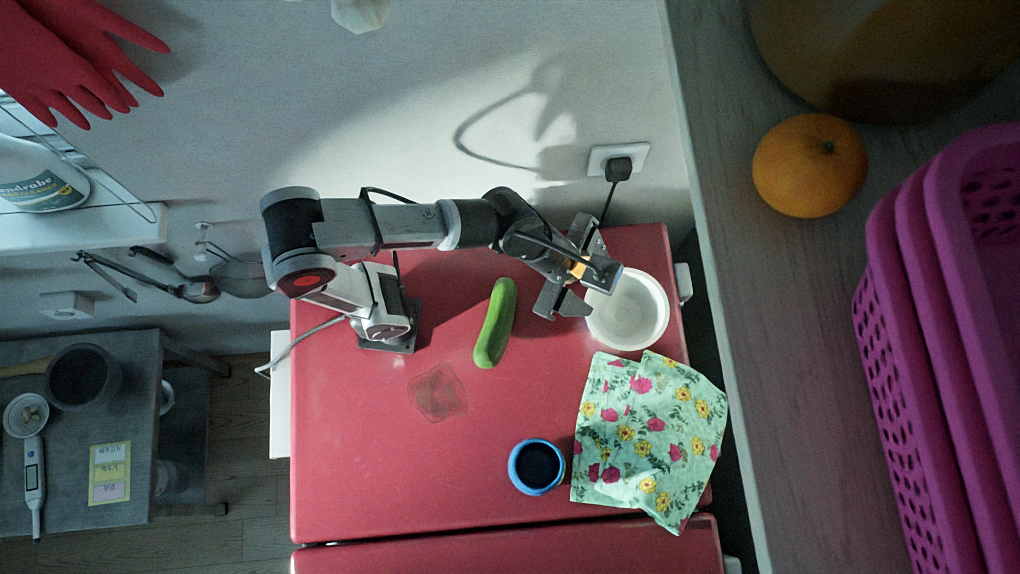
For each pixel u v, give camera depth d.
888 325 0.319
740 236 0.422
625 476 1.004
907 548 0.366
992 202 0.330
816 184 0.383
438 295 1.122
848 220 0.425
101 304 1.486
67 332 1.664
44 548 1.942
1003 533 0.263
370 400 1.074
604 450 1.029
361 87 0.810
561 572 1.000
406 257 1.141
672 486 0.984
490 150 0.983
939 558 0.320
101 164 0.927
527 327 1.105
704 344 1.349
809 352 0.401
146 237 1.025
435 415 1.066
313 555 1.011
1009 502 0.269
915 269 0.295
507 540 1.013
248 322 1.719
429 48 0.752
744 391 0.395
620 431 1.010
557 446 0.971
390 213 0.739
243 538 1.944
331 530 1.020
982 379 0.261
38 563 1.931
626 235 1.149
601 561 1.004
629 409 1.046
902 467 0.351
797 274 0.415
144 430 1.578
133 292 1.384
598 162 1.028
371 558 1.008
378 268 0.963
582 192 1.148
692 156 0.439
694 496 1.004
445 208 0.767
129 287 1.398
